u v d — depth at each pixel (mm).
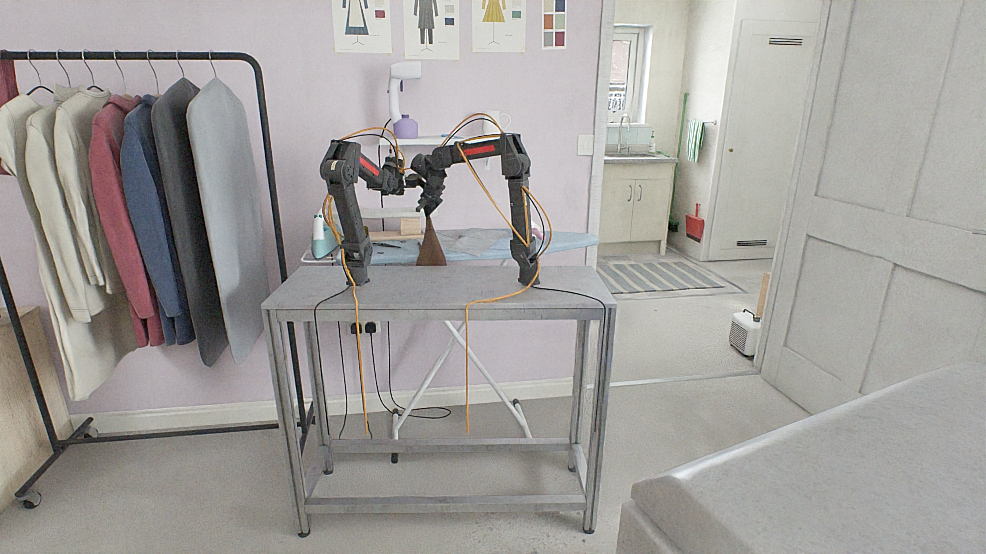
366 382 2402
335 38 1924
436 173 1658
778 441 699
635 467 2080
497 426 2339
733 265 4606
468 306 1474
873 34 2006
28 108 1518
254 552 1677
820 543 535
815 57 2325
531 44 2040
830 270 2282
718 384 2687
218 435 2259
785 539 541
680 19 4706
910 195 1894
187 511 1840
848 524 559
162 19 1818
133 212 1531
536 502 1711
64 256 1542
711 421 2378
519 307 1478
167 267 1605
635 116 5103
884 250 2010
